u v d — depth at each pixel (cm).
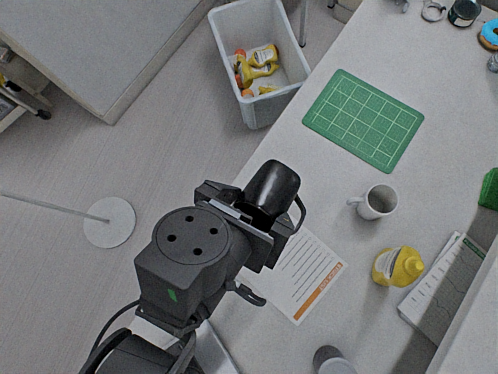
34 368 143.4
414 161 78.1
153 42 162.0
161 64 174.6
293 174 44.1
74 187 162.3
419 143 79.1
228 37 163.4
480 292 47.1
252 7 150.6
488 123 80.0
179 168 163.6
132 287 150.6
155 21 155.3
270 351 69.0
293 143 79.7
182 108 171.2
